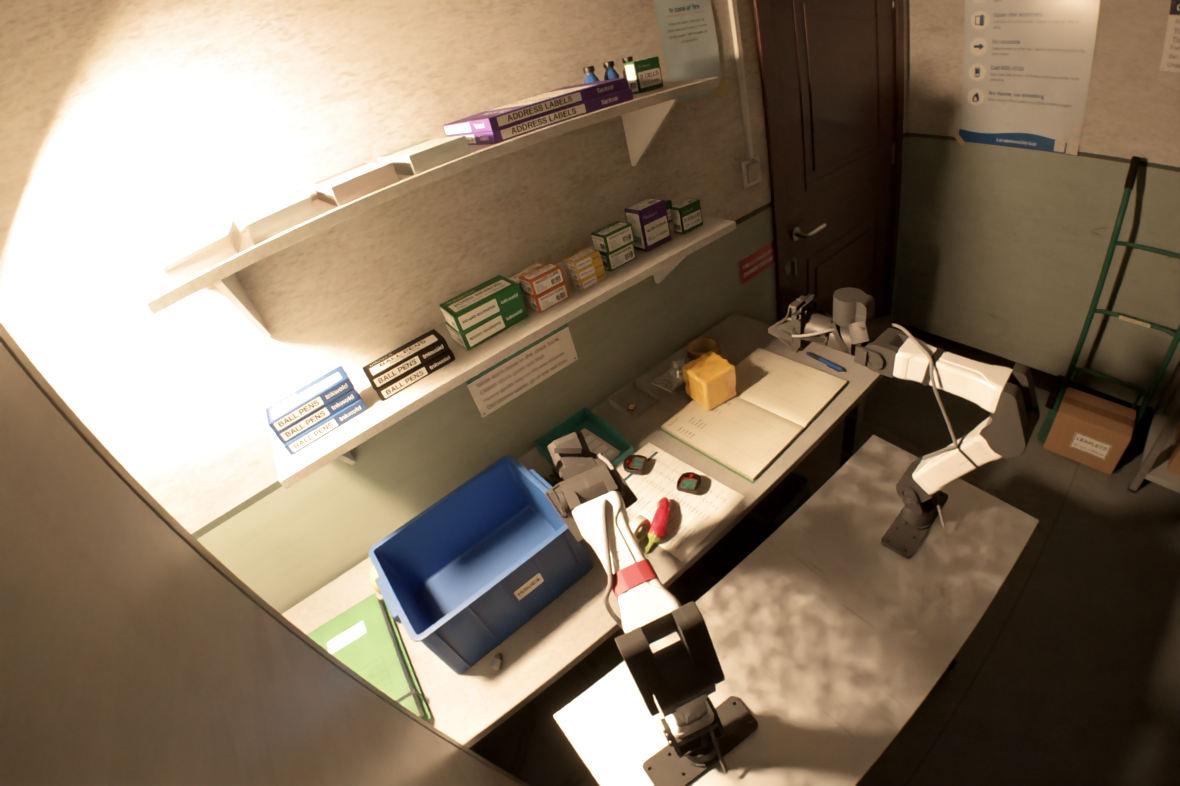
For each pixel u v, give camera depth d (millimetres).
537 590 893
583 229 1199
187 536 348
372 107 816
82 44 509
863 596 869
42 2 454
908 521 946
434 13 813
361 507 1084
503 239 1079
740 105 1369
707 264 1519
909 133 2060
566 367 1320
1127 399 1775
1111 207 1526
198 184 687
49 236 568
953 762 1096
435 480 1187
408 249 957
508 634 884
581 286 1022
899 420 2199
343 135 804
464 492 1021
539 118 793
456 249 1021
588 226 1205
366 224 889
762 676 798
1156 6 1089
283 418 746
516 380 1232
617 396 1403
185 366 764
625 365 1454
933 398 2253
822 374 1294
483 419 1215
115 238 632
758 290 1734
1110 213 1539
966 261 2151
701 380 1228
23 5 439
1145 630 1163
